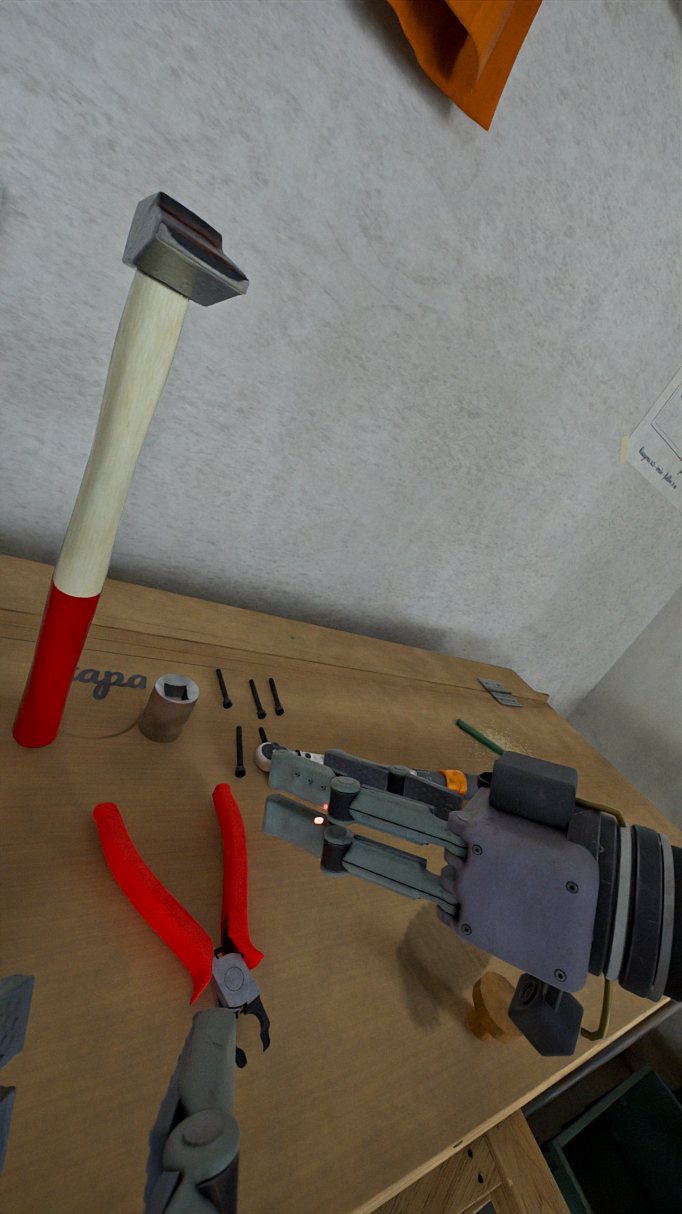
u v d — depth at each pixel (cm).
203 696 41.0
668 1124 92.6
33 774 27.6
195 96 43.7
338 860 21.6
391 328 62.2
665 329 80.3
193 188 47.1
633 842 18.6
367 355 62.9
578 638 125.7
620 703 138.6
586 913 16.6
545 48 52.2
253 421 61.7
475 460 79.6
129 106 42.4
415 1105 22.5
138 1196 16.3
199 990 21.1
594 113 57.7
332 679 54.7
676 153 64.4
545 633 117.9
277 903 27.9
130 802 29.0
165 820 29.1
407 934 30.3
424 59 45.9
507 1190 51.5
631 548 112.3
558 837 18.7
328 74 46.4
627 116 59.4
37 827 25.2
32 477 55.3
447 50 46.3
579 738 77.2
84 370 51.7
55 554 61.1
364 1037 23.9
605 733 140.1
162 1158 9.1
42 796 26.7
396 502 77.9
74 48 39.4
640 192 65.4
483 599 100.8
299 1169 18.7
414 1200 55.3
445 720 59.5
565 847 17.9
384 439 70.7
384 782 28.0
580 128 58.0
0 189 41.4
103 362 51.9
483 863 18.4
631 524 107.1
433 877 20.4
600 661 138.0
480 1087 24.5
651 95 59.1
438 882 20.1
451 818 19.8
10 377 49.5
